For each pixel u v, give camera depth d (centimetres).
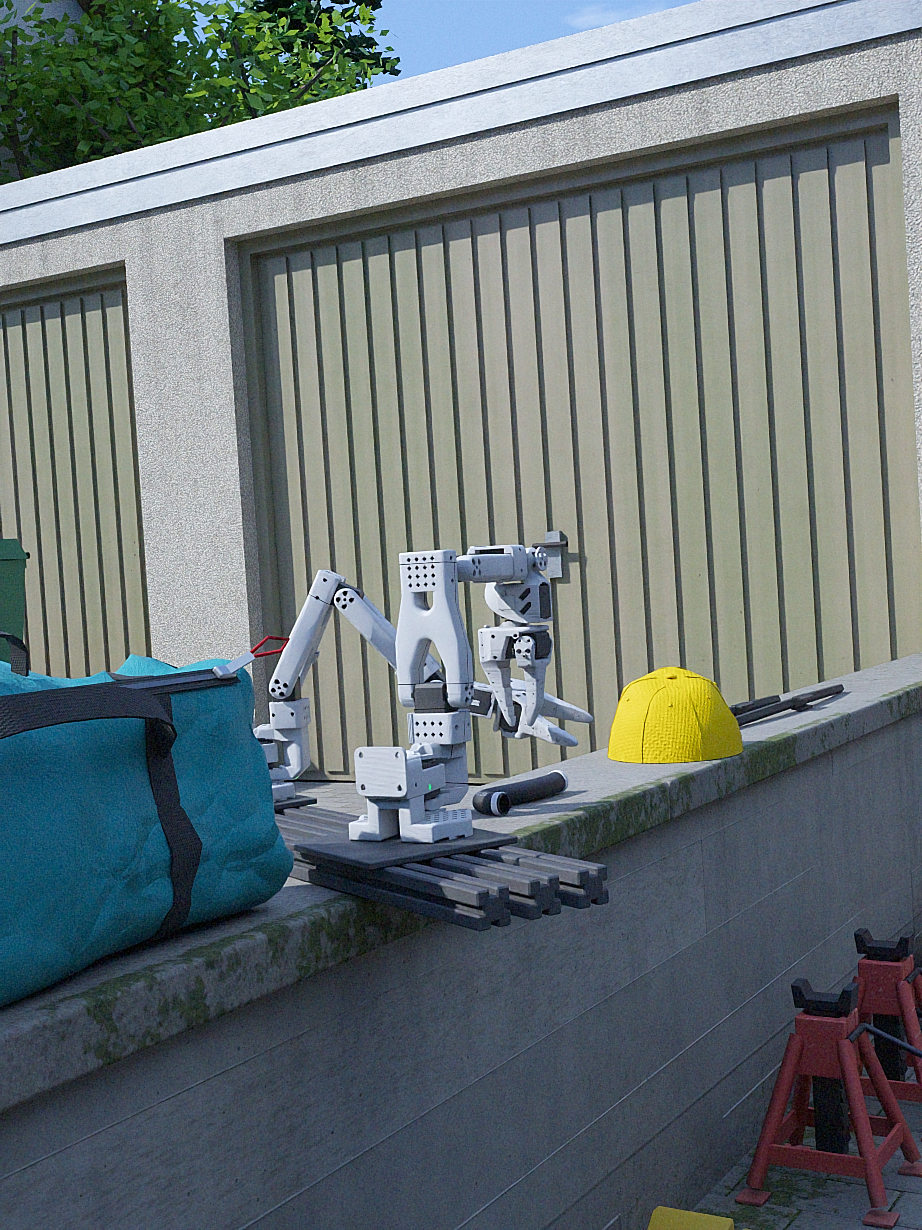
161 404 636.6
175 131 1666.7
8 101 1655.9
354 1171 127.8
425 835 127.8
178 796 111.9
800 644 513.8
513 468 566.4
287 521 621.9
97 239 649.3
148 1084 106.8
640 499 542.4
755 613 521.3
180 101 1765.9
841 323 501.5
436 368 580.9
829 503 505.8
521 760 572.3
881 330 495.0
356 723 610.3
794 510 512.1
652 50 512.7
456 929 143.3
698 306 526.7
